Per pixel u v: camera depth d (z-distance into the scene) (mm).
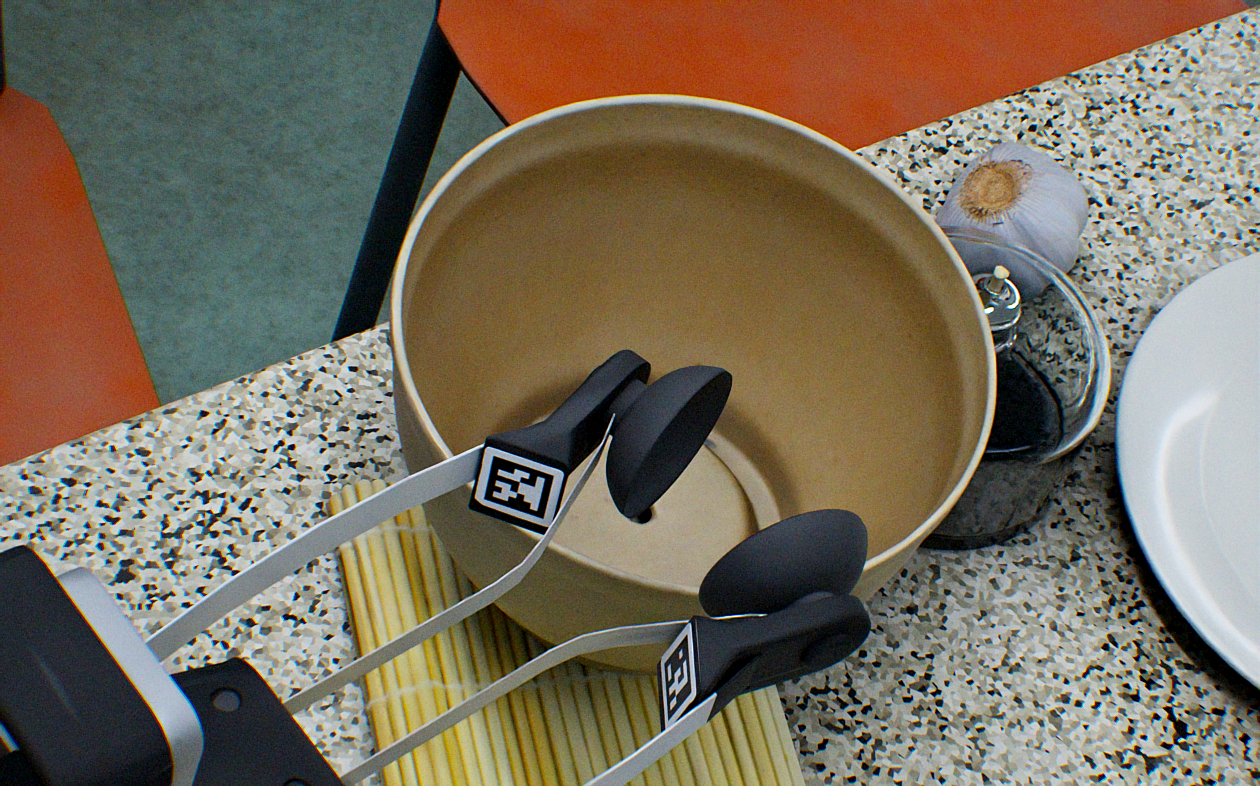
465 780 728
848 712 773
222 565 762
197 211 1770
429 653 746
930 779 765
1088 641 803
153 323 1710
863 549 583
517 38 1294
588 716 747
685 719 554
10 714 432
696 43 1320
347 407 802
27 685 437
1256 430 854
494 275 759
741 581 572
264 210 1781
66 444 777
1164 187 920
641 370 603
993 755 774
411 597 754
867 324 768
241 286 1740
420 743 549
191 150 1799
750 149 752
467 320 757
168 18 1865
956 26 1362
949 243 732
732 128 749
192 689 527
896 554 672
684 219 775
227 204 1778
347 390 806
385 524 766
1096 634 805
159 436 784
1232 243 910
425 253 709
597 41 1306
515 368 779
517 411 784
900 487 750
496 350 772
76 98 1807
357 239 1781
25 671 439
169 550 762
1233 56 965
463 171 713
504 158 727
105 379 1133
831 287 772
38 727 432
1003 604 805
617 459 588
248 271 1749
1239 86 957
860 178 745
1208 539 823
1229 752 789
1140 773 779
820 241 766
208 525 769
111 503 767
